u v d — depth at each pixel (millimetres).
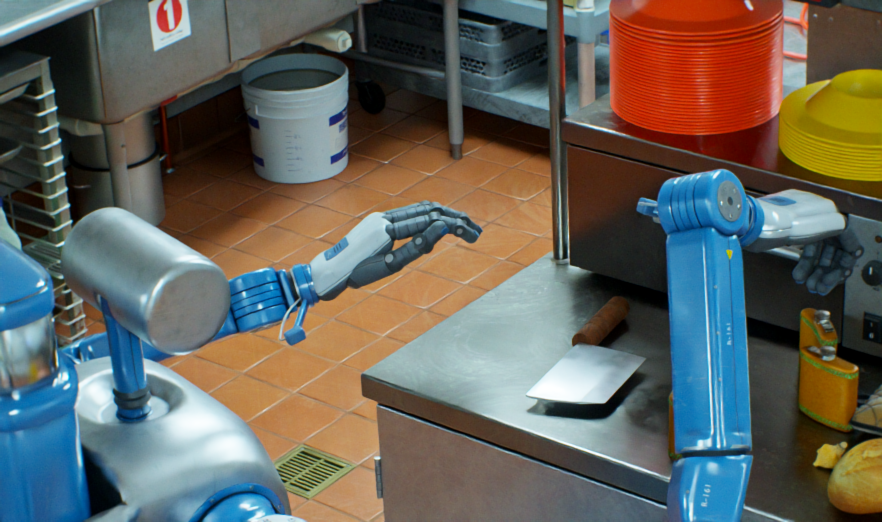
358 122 6214
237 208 5709
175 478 2323
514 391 2955
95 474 2331
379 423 3041
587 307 3170
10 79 4461
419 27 5970
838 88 2973
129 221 2397
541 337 3092
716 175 2418
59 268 5434
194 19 4866
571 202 3210
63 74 4748
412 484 3050
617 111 3152
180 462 2334
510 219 5570
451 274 5298
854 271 2937
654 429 2846
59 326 5140
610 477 2794
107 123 4756
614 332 3096
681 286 2426
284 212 5674
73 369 2239
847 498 2616
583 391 2907
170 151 5934
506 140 6046
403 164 5923
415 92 6407
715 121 3069
